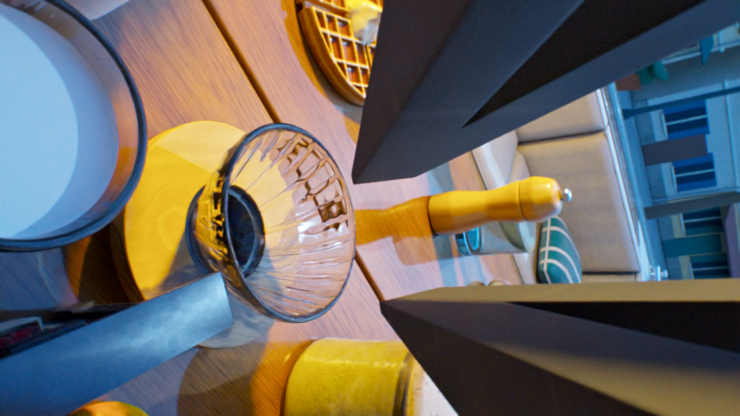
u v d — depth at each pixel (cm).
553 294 5.6
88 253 27.6
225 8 39.2
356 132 52.8
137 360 17.9
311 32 47.0
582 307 5.1
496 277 82.9
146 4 33.1
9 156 15.6
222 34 39.2
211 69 37.0
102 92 18.5
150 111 32.2
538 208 57.7
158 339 18.7
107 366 17.0
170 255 28.2
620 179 210.6
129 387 28.4
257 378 36.4
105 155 18.3
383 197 55.4
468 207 61.9
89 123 17.9
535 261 205.5
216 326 21.0
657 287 5.1
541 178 58.9
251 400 35.6
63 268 26.4
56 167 16.8
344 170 49.8
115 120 18.7
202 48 36.6
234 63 39.1
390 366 35.0
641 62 5.2
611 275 237.4
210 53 37.2
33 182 16.1
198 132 31.1
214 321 21.0
